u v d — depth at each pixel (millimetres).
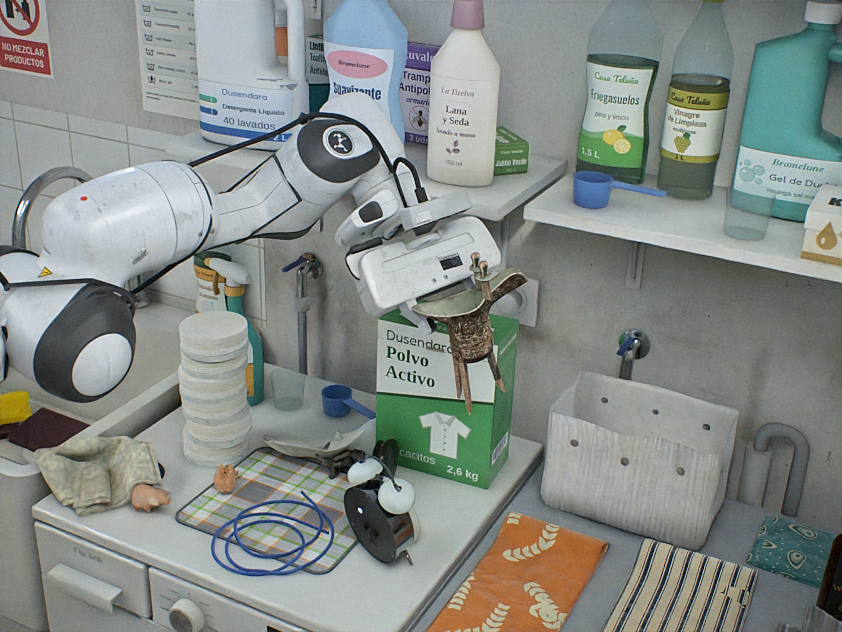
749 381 1620
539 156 1630
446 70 1422
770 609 1406
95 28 1963
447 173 1479
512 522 1520
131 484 1557
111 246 1046
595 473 1531
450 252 1343
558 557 1472
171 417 1794
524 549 1489
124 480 1588
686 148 1429
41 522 1561
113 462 1626
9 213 2259
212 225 1136
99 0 1935
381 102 1497
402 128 1521
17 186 2217
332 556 1469
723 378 1638
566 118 1601
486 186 1487
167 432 1751
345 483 1630
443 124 1454
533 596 1404
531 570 1453
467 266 1345
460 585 1422
